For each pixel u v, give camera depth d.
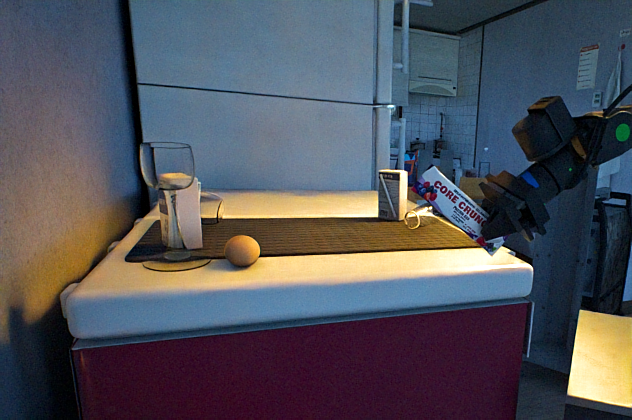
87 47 0.963
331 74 1.453
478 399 0.782
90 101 0.964
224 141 1.377
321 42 1.419
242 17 1.320
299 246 0.760
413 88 5.324
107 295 0.529
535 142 0.625
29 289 0.655
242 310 0.590
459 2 4.162
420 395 0.732
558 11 3.727
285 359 0.627
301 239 0.806
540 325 2.438
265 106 1.399
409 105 5.672
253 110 1.388
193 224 0.691
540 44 3.969
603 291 2.490
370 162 1.571
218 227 0.850
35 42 0.716
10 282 0.604
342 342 0.655
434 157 5.350
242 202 1.144
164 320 0.556
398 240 0.848
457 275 0.710
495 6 4.205
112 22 1.168
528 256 4.289
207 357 0.585
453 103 5.647
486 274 0.731
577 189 2.227
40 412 0.669
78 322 0.521
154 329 0.556
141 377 0.559
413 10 4.553
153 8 1.233
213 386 0.596
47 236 0.723
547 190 0.642
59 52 0.811
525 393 2.182
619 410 0.714
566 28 3.646
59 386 0.738
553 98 0.623
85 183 0.908
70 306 0.516
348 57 1.461
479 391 0.779
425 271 0.694
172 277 0.587
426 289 0.692
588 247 2.163
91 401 0.544
